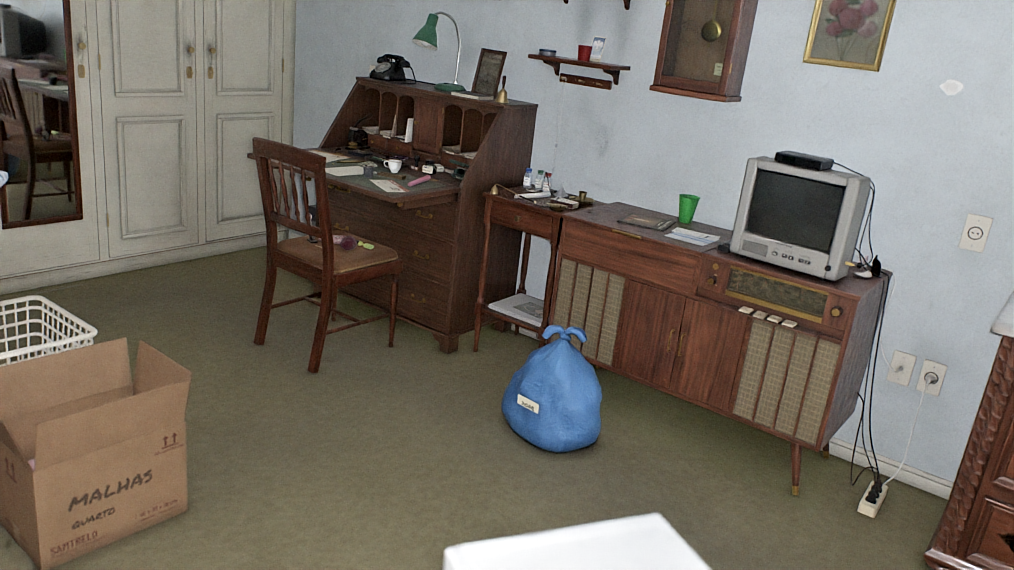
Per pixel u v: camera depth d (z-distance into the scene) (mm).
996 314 2669
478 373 3447
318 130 4573
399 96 3841
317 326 3252
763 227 2689
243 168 4504
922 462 2903
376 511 2445
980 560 2360
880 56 2718
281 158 3091
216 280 4177
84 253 3923
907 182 2758
